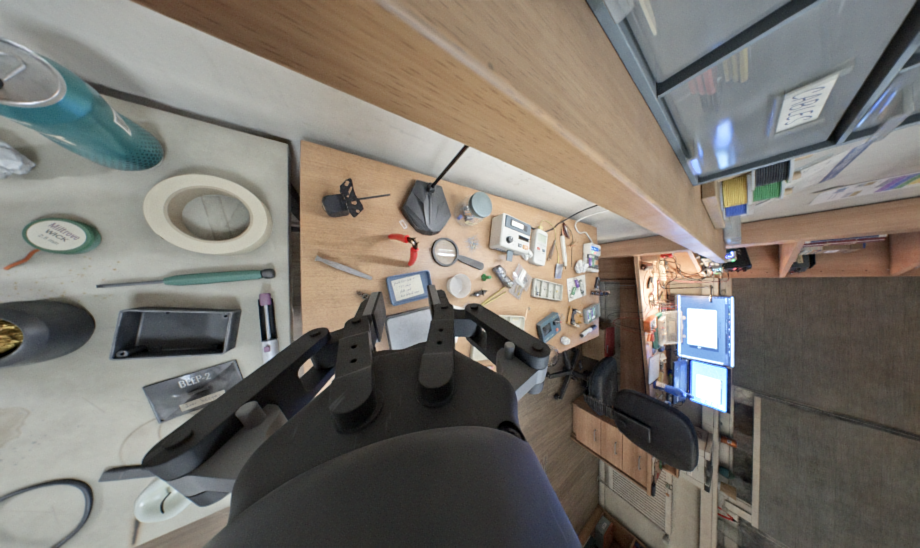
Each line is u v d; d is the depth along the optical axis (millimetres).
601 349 2109
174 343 246
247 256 288
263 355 284
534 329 646
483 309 118
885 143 359
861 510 1176
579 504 2281
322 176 327
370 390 58
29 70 146
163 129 243
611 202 95
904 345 1080
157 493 180
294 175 451
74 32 178
